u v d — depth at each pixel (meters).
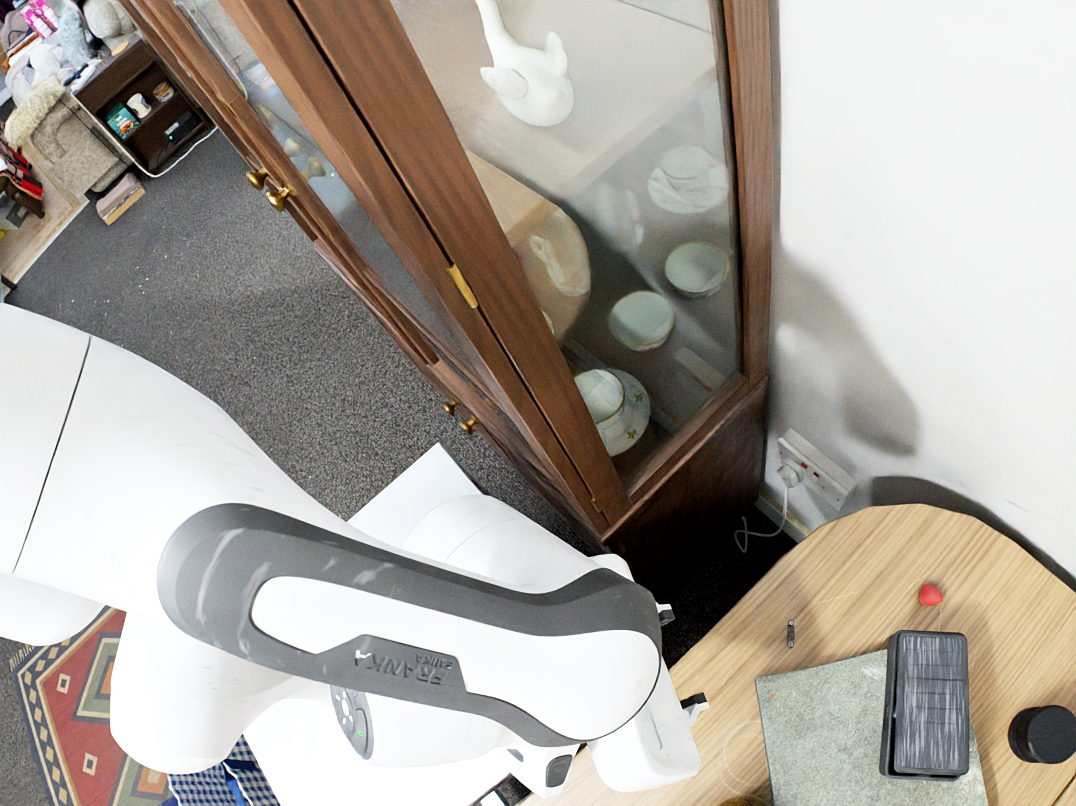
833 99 0.492
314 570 0.240
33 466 0.207
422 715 0.366
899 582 0.684
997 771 0.560
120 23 2.699
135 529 0.226
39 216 3.274
